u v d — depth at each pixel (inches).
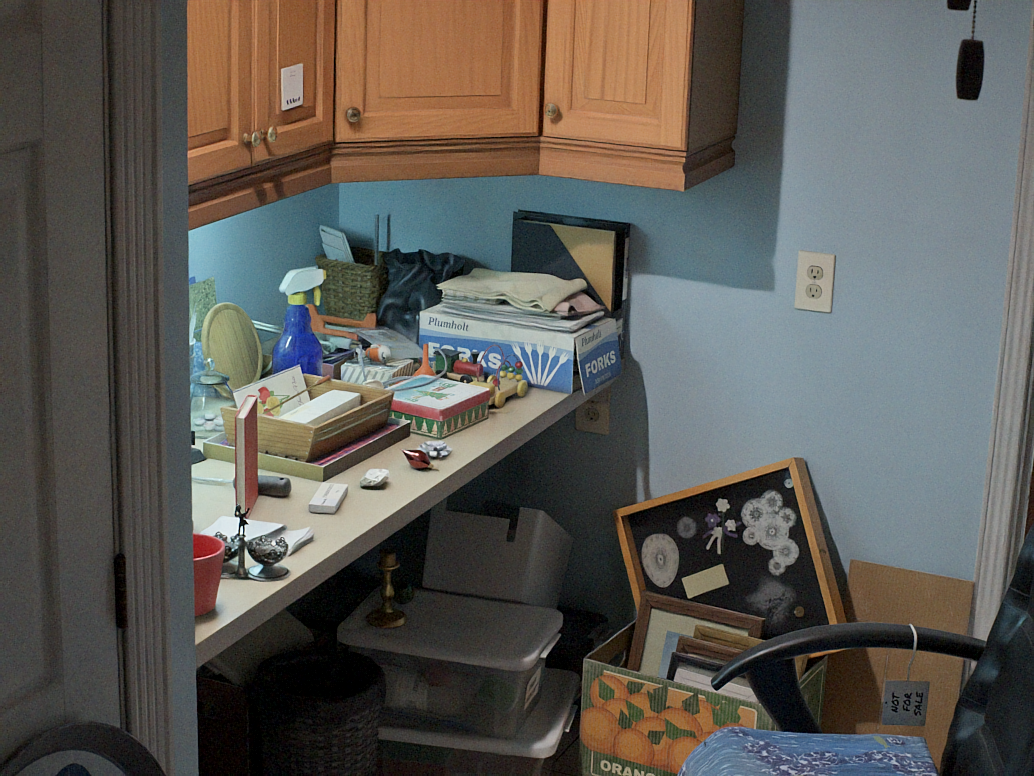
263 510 129.21
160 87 89.14
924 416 157.95
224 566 118.65
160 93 89.22
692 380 165.42
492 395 152.01
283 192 140.39
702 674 160.50
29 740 88.29
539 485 173.88
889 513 161.26
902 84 151.82
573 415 170.78
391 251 168.60
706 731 154.79
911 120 152.26
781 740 117.23
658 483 169.13
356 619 157.34
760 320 161.60
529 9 148.03
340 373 157.92
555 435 171.98
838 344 159.38
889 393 158.67
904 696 121.12
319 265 170.56
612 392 168.71
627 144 148.78
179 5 90.75
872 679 163.62
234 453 137.60
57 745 89.95
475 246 170.47
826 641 119.50
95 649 92.29
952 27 149.09
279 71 136.63
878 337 157.85
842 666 164.54
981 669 115.94
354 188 173.84
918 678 161.95
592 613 173.58
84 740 91.66
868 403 159.61
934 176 152.65
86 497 89.84
